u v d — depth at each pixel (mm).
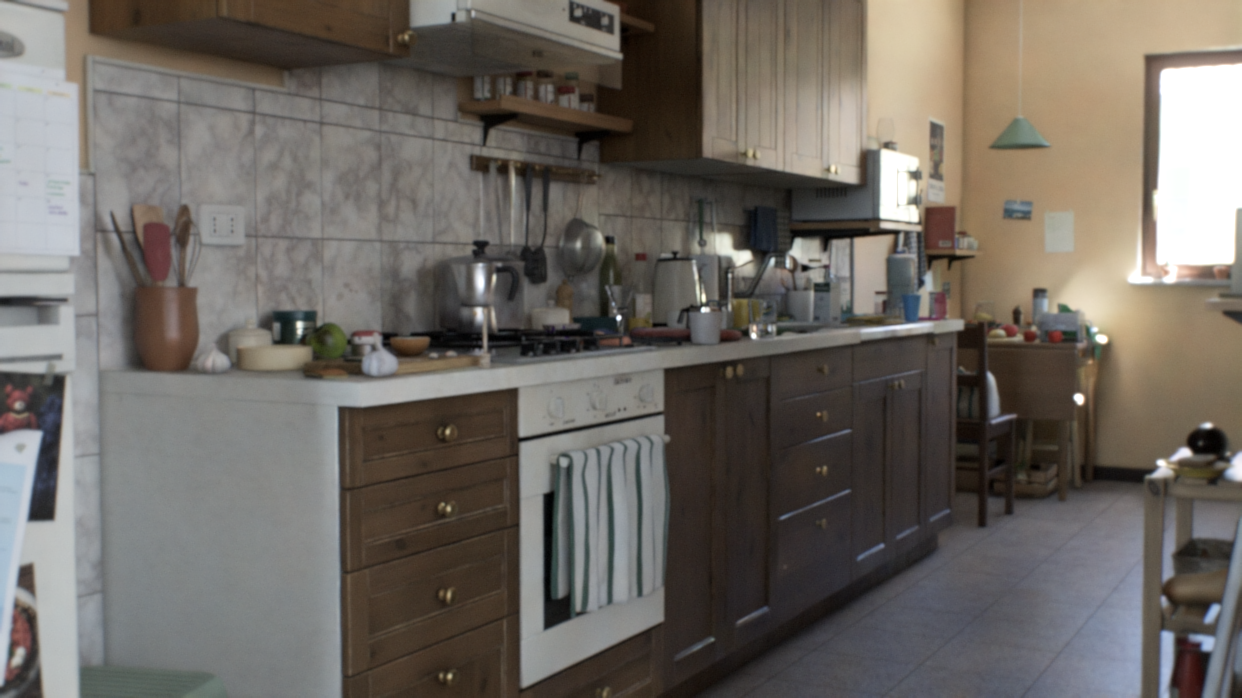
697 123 3853
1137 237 7054
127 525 2448
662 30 3891
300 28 2437
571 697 2840
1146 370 7063
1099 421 7187
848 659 3831
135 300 2461
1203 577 2840
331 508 2215
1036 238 7300
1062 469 6510
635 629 3055
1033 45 7262
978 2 7391
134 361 2535
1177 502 3235
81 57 2426
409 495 2339
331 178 2995
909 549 5082
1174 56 6993
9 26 1599
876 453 4534
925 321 5105
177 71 2604
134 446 2430
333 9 2512
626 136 3963
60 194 1664
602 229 4039
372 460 2256
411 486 2343
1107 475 7169
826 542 4125
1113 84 7076
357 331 2713
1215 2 6825
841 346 4197
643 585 2931
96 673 2219
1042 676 3667
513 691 2637
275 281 2852
